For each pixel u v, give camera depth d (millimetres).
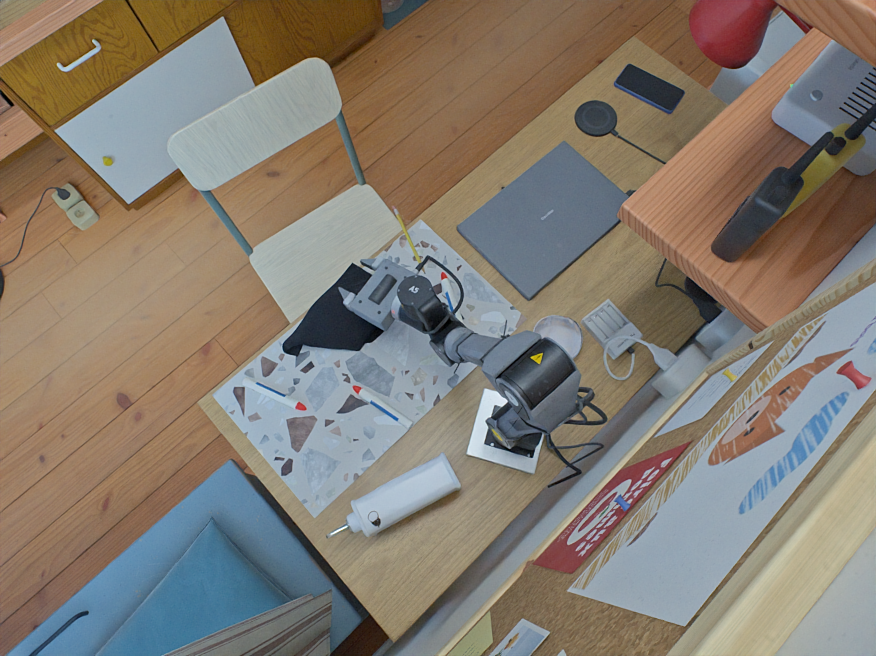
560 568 497
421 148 2185
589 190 1242
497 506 1062
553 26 2360
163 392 1904
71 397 1904
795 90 711
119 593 1258
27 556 1750
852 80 714
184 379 1917
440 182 2136
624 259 1214
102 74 1618
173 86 1814
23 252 2078
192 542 1236
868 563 185
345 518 1060
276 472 1086
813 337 428
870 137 687
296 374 1145
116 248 2076
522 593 554
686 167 727
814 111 701
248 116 1236
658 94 1334
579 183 1248
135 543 1290
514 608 527
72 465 1834
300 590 1253
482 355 779
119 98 1713
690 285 1189
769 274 679
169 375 1922
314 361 1153
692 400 655
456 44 2340
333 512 1064
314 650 873
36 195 2153
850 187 714
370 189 1608
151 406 1890
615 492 579
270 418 1118
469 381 1137
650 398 1259
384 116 2235
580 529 571
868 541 194
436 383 1134
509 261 1192
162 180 2048
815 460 247
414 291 927
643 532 377
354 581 1026
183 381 1914
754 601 190
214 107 1985
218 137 1231
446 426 1110
